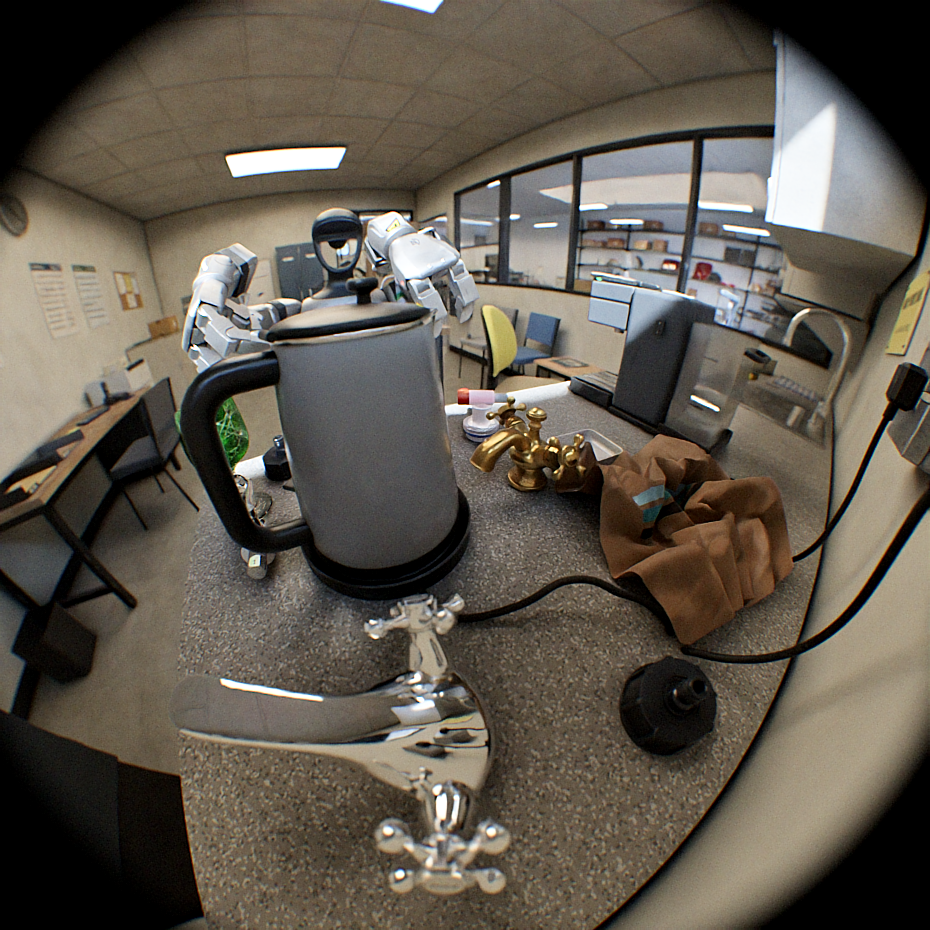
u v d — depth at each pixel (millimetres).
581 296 2279
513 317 2950
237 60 598
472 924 65
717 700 156
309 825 105
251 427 2565
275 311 522
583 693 182
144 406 1142
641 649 205
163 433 1518
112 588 889
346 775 136
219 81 696
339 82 1044
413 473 215
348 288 186
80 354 1351
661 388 454
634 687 168
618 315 486
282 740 94
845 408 580
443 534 266
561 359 2399
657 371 450
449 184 3118
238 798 108
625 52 680
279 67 764
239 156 1629
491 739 136
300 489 218
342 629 227
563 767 141
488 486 384
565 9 485
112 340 1808
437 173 3101
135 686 708
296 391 170
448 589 263
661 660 173
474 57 913
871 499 194
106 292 1646
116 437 1616
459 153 2451
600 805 117
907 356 189
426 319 187
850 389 602
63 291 1067
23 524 730
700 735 124
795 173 286
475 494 371
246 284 350
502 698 184
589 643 215
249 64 661
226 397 155
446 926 64
